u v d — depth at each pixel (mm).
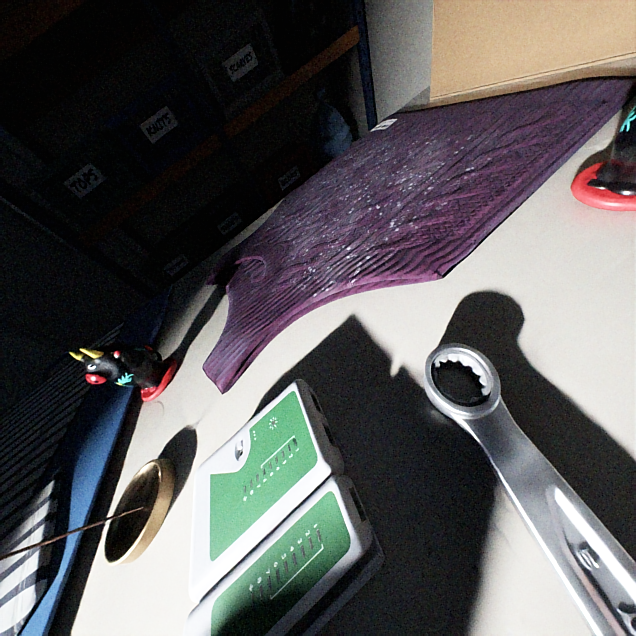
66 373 399
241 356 196
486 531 86
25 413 371
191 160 909
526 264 143
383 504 105
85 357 204
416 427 117
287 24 900
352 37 926
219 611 89
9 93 776
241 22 780
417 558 90
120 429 228
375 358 152
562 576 67
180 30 972
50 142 979
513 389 108
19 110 879
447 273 159
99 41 842
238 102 890
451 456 104
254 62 850
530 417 100
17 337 1325
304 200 373
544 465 81
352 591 80
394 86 994
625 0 209
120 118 773
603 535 68
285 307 211
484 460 98
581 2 230
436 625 79
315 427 117
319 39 924
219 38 775
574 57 252
